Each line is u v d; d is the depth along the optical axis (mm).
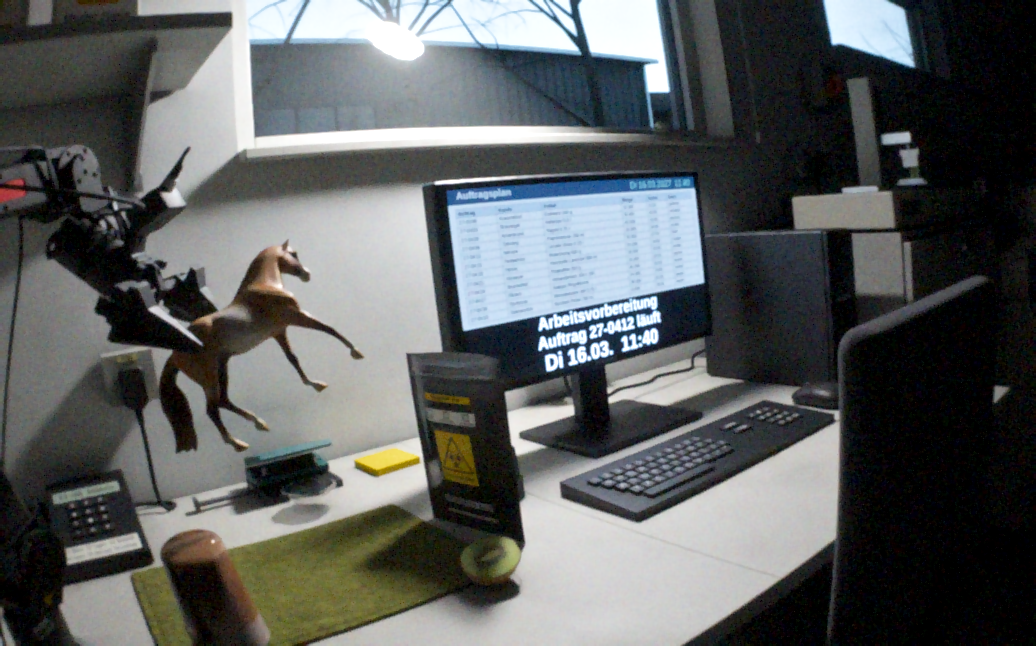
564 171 1404
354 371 1158
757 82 1790
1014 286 1655
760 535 714
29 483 830
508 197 1025
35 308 838
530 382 1064
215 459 1016
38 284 839
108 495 812
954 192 1492
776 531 717
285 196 1070
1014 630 1337
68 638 484
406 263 1207
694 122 1770
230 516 896
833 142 2039
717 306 1401
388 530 824
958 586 666
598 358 1142
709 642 555
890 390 539
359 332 1161
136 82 806
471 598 651
